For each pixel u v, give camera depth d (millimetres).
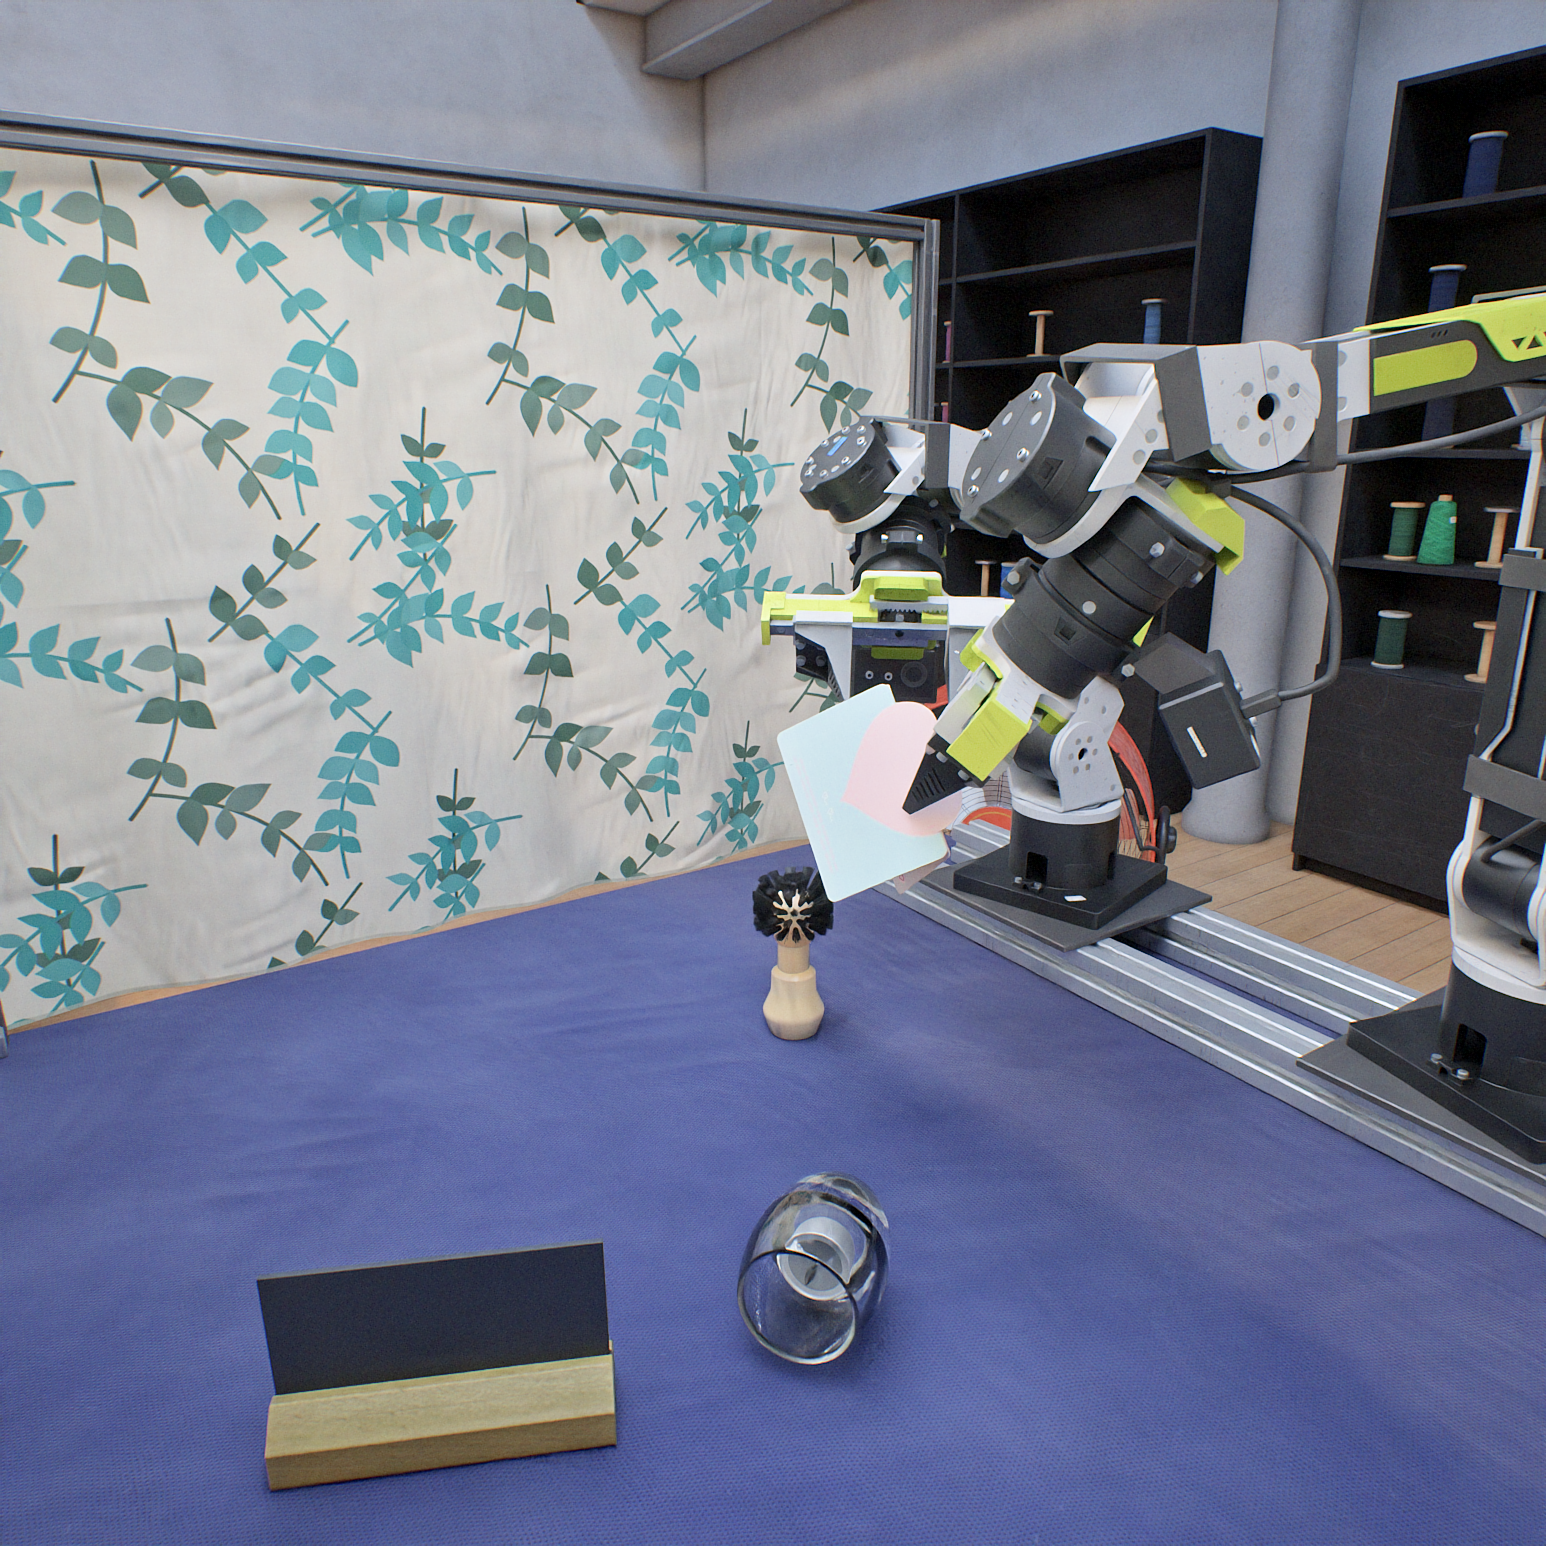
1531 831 643
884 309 1179
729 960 998
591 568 1072
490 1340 518
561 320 1001
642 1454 519
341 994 942
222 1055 851
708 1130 757
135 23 4510
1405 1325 590
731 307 1085
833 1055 847
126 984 944
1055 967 949
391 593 971
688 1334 587
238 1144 745
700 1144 742
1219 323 3446
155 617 876
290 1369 507
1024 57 4165
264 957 976
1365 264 3295
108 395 826
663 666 1131
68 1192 699
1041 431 492
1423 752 3015
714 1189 699
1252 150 3346
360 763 996
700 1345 580
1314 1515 488
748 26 5030
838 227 1088
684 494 1099
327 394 906
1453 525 2954
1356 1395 548
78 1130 761
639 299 1029
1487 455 2789
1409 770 3054
